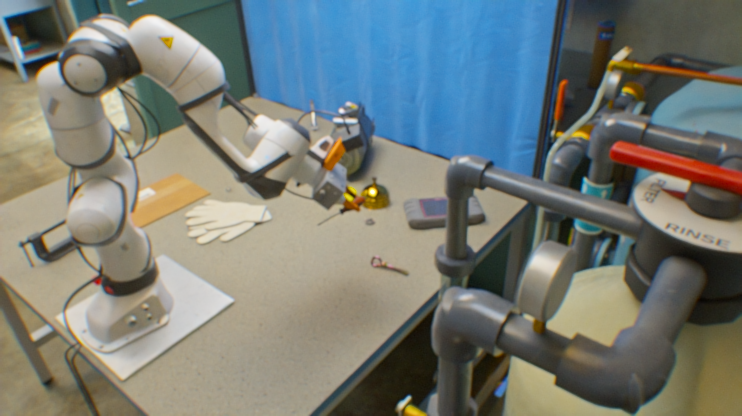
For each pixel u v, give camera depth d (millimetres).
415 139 2105
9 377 2231
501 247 2243
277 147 1176
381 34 1967
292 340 1339
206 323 1396
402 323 1373
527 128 1763
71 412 2084
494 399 1973
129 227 1230
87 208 1132
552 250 511
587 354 532
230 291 1490
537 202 802
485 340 583
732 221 648
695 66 1770
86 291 1511
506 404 927
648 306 592
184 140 2234
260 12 2312
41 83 1056
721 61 1998
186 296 1466
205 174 2005
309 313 1412
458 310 601
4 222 1799
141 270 1318
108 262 1276
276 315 1410
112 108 4405
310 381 1238
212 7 3116
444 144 2028
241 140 2216
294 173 1295
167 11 2882
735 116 1154
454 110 1923
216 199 1866
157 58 1040
